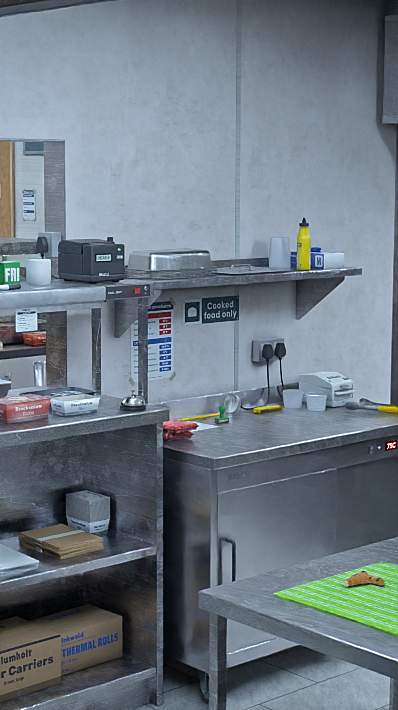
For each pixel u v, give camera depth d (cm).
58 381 487.1
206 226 521.1
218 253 526.8
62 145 472.4
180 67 503.8
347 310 581.0
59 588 484.1
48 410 431.1
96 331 471.9
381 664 263.3
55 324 485.3
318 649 276.0
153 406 454.4
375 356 596.7
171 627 467.9
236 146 527.0
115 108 485.5
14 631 447.7
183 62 504.6
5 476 463.2
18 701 433.1
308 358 567.7
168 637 469.6
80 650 459.0
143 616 466.1
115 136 486.8
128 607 472.1
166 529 465.1
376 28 574.2
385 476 509.6
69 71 470.3
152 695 466.3
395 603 293.3
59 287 429.7
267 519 465.6
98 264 443.9
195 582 455.9
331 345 576.5
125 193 492.7
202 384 528.5
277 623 284.5
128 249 496.4
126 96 488.3
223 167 523.8
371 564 323.9
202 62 510.8
